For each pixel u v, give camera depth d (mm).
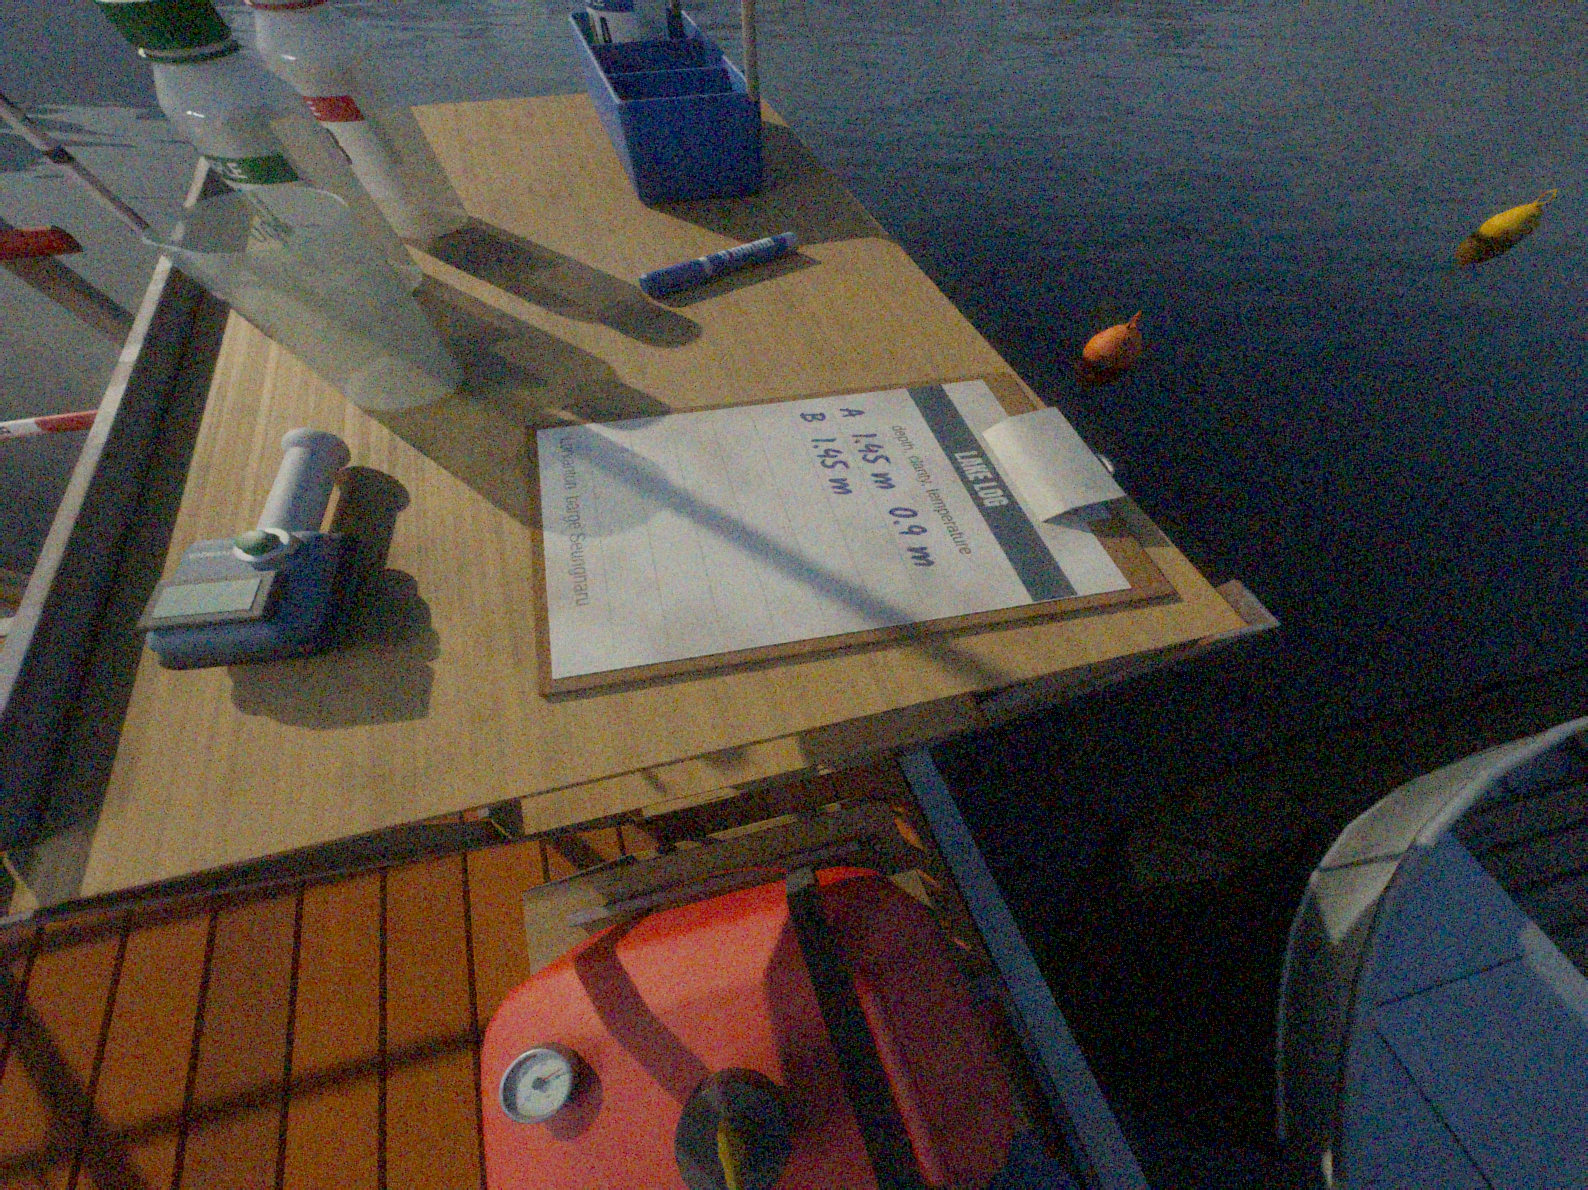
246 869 286
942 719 589
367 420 322
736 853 616
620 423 316
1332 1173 799
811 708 233
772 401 329
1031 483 288
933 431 315
